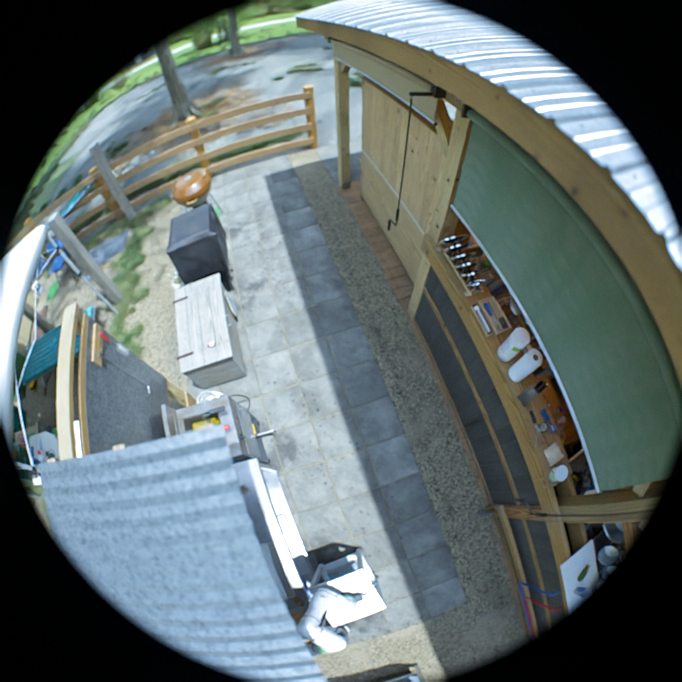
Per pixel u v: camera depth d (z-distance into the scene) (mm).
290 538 2384
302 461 2939
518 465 2047
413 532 2612
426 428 3051
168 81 4971
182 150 4073
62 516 729
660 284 465
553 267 1206
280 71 7848
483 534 2550
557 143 634
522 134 753
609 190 533
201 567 764
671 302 438
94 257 4191
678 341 433
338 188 4534
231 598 724
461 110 1333
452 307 2519
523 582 1915
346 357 3383
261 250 4028
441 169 2183
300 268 3879
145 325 3613
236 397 3212
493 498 2581
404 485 2820
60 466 832
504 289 2392
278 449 2989
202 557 787
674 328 442
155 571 726
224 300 3229
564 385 1340
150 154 5666
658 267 457
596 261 929
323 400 3195
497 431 2294
